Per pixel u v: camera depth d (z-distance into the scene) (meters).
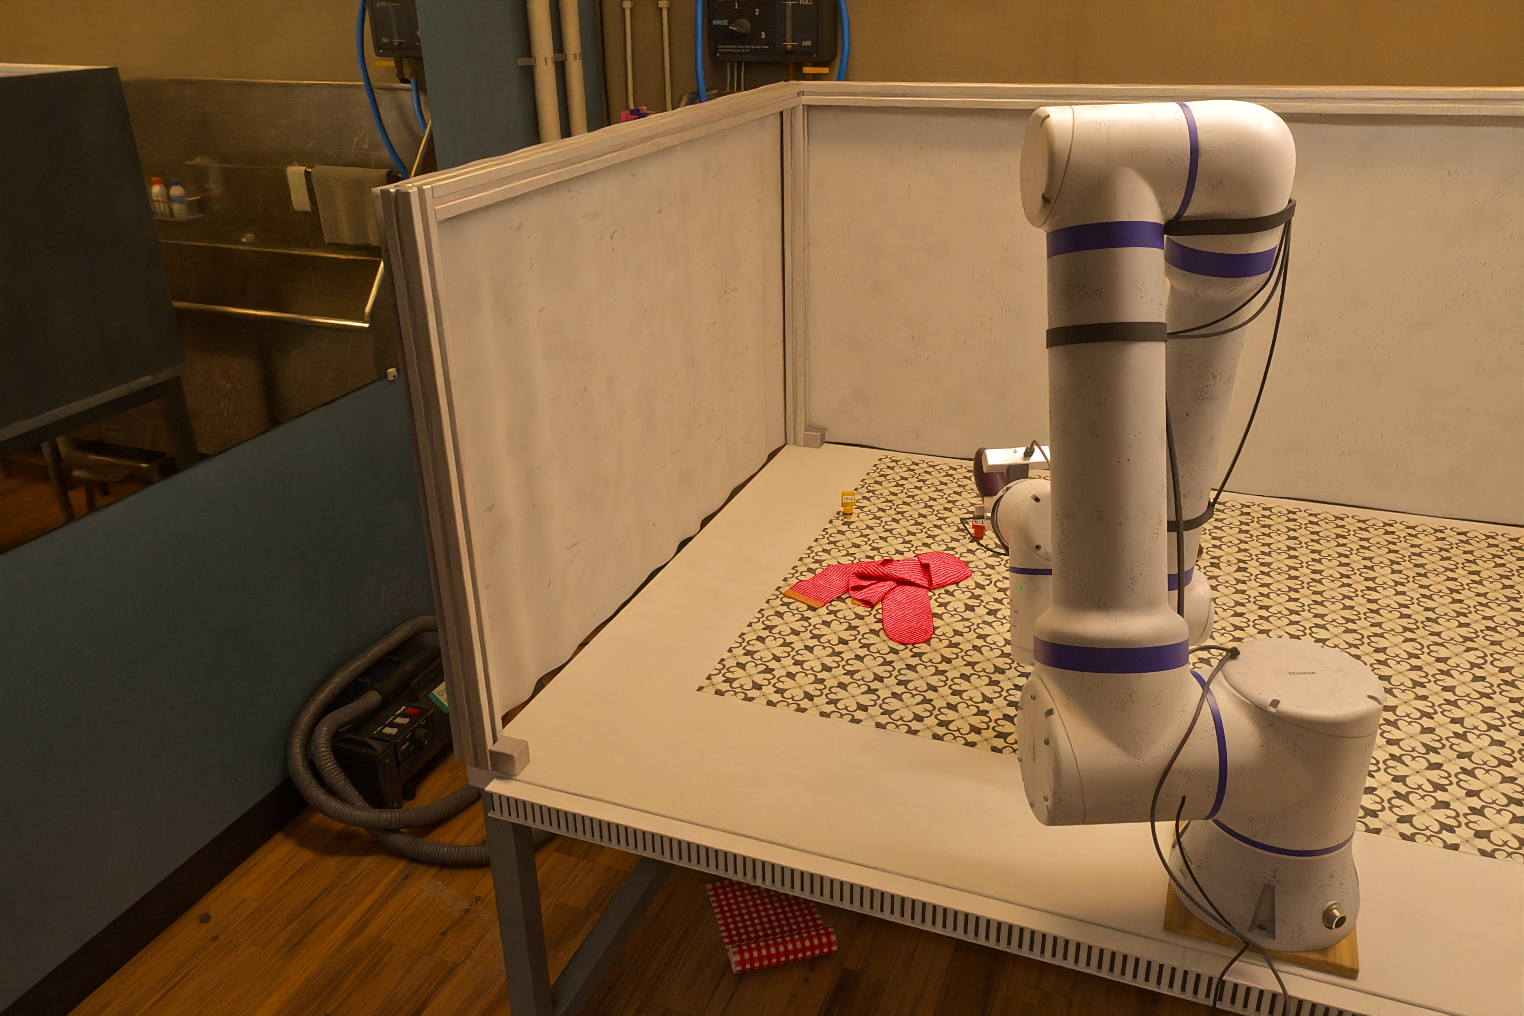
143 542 2.213
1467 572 2.080
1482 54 2.682
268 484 2.482
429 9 2.745
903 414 2.608
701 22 3.166
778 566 2.150
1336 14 2.753
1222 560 2.137
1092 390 1.208
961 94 2.264
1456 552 2.149
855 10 3.141
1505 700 1.727
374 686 2.767
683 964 2.272
